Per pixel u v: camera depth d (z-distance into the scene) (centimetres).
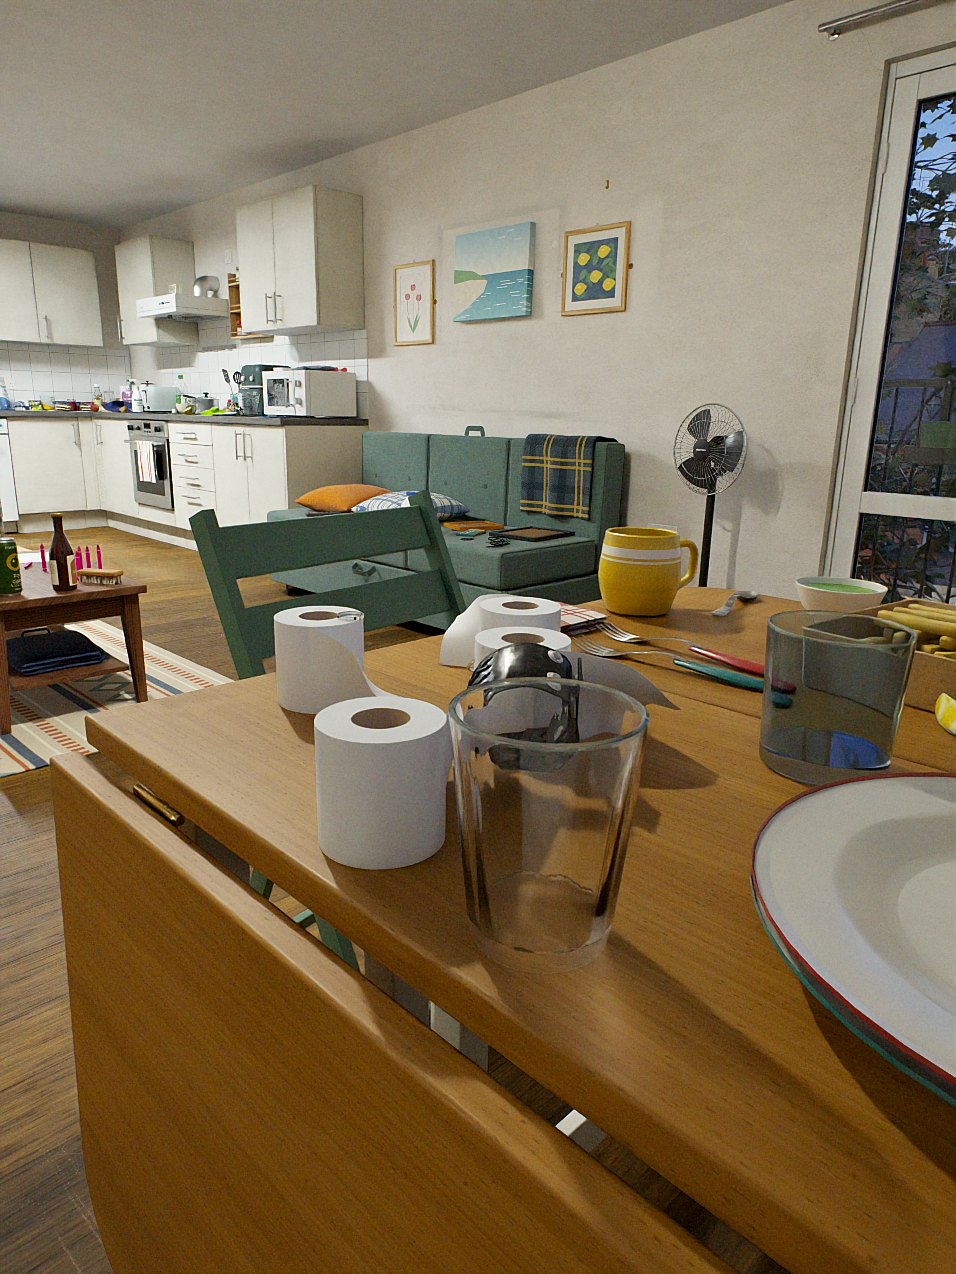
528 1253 27.6
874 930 32.4
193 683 295.5
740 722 59.8
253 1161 42.4
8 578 242.3
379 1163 33.6
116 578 266.2
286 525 115.3
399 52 335.3
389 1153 32.9
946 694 60.6
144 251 588.7
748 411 325.0
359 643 60.9
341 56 340.1
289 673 59.7
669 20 304.0
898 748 55.6
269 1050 39.3
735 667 72.1
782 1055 28.7
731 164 313.2
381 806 38.9
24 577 271.9
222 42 329.2
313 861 40.4
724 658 72.9
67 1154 109.6
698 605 97.1
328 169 480.8
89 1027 59.7
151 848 46.6
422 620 360.0
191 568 507.5
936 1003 27.7
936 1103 26.8
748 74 303.1
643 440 361.3
